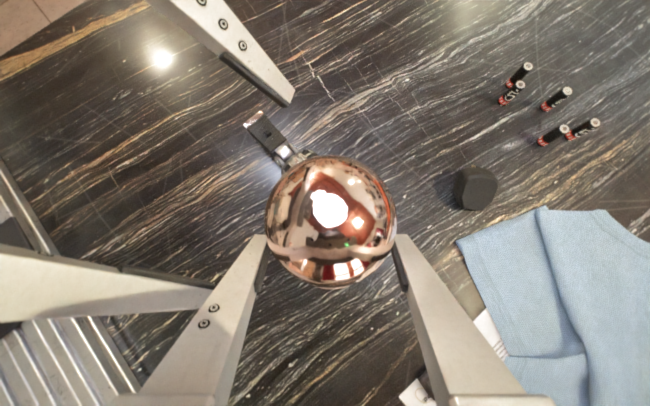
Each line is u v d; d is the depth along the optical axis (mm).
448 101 475
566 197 437
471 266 418
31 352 382
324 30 509
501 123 464
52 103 496
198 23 100
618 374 368
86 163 472
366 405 389
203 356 85
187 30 105
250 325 414
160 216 450
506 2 510
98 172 468
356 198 112
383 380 394
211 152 469
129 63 507
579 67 480
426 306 102
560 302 405
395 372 396
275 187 125
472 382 78
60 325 389
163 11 99
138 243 442
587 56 484
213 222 446
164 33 518
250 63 115
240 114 481
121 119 486
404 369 396
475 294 413
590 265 409
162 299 99
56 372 371
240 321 98
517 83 424
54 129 486
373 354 401
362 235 110
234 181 458
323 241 109
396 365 398
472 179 397
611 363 367
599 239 418
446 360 84
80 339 378
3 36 1609
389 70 489
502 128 463
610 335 381
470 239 419
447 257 425
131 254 439
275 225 116
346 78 489
